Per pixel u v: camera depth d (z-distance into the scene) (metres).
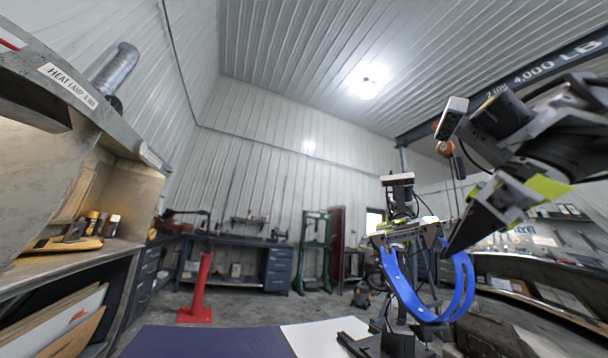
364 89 3.773
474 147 0.201
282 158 4.281
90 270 1.042
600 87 0.135
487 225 0.127
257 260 3.289
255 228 3.485
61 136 0.537
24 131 0.500
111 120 0.640
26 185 0.462
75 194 0.905
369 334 0.540
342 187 4.738
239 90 4.407
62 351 0.721
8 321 0.870
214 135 3.769
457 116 0.191
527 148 0.152
